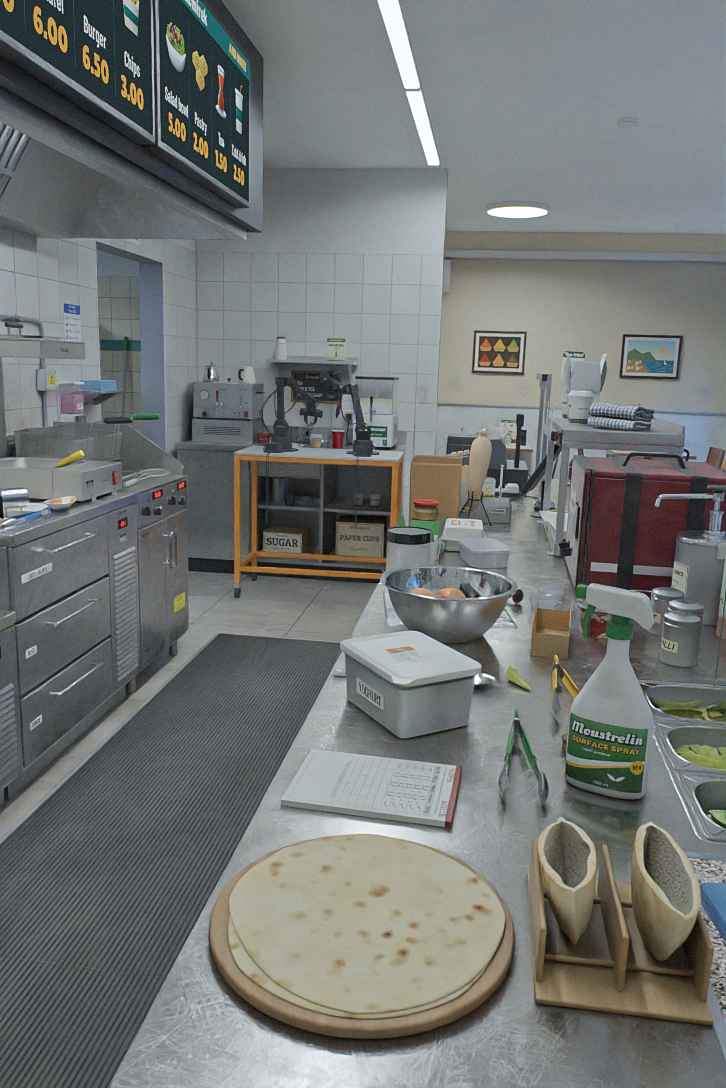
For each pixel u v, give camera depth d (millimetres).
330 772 1120
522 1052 677
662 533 2044
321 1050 673
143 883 2374
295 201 5837
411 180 5700
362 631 1749
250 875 871
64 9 1932
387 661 1292
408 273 5824
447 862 905
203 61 2831
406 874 881
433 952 764
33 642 2758
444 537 2541
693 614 1602
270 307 6008
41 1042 1810
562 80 3878
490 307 8274
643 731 1063
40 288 3983
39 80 1938
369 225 5798
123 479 3867
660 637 1771
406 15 3217
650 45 3430
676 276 7974
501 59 3641
